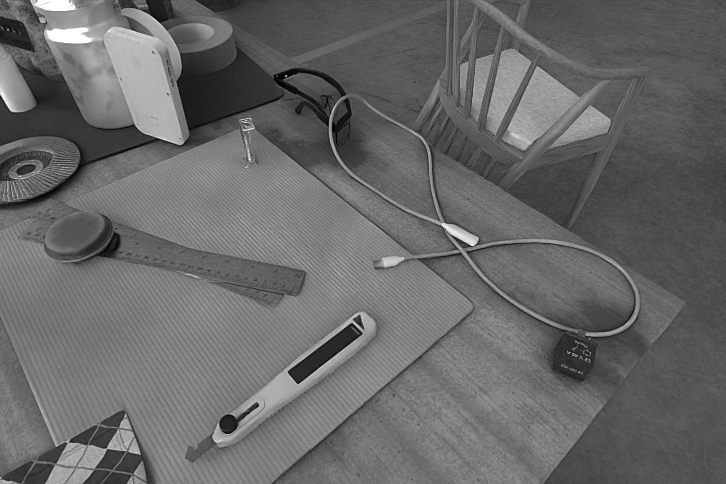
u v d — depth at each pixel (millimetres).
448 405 379
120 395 378
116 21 567
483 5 1188
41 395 377
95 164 586
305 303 441
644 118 2231
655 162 1999
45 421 363
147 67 524
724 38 2843
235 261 471
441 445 358
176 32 773
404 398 383
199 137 628
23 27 661
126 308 435
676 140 2111
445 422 370
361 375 392
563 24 2959
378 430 365
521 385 392
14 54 705
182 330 420
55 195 546
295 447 352
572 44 2766
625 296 455
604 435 1211
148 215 520
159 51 502
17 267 467
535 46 1111
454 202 545
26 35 669
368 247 490
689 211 1793
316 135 634
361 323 421
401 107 2275
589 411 377
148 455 347
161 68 518
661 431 1220
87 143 610
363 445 357
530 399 383
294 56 2626
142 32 624
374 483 339
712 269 1597
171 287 452
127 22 585
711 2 3235
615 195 1851
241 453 348
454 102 1523
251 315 431
